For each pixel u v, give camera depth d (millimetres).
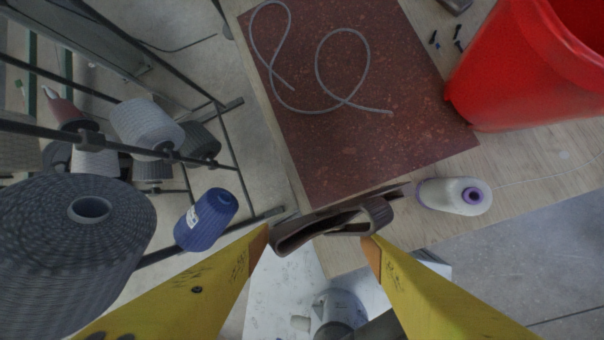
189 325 61
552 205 920
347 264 314
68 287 198
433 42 319
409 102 321
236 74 1310
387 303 408
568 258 889
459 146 300
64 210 216
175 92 1387
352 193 323
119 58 1327
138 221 263
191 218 480
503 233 944
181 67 1400
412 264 91
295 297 444
